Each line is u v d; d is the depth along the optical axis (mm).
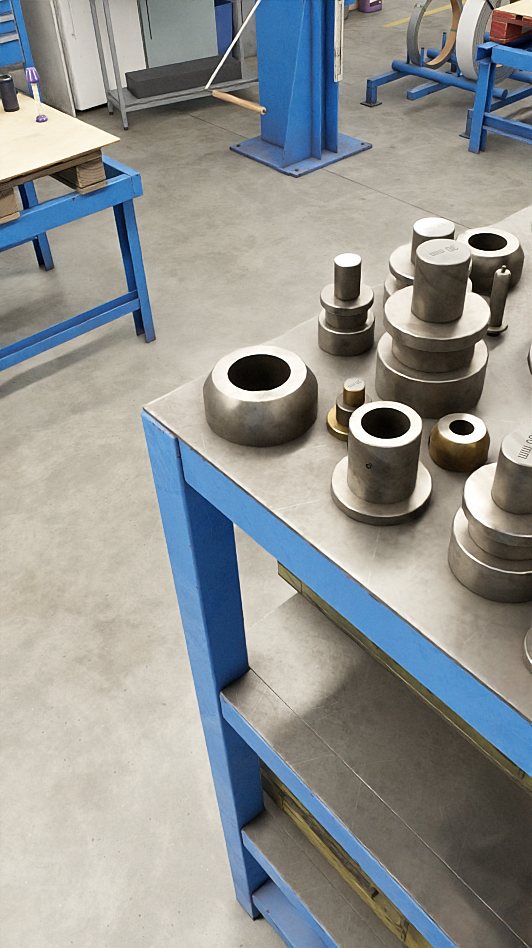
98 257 3847
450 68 5653
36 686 2118
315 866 1316
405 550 635
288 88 4406
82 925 1687
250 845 1366
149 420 783
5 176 2410
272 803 1396
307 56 4185
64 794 1898
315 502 679
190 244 3900
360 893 1266
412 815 935
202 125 5067
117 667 2150
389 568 622
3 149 2571
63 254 3887
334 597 662
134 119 5203
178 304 3497
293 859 1325
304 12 4034
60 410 2984
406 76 5572
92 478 2702
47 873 1767
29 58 4843
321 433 744
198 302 3501
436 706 1019
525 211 1054
